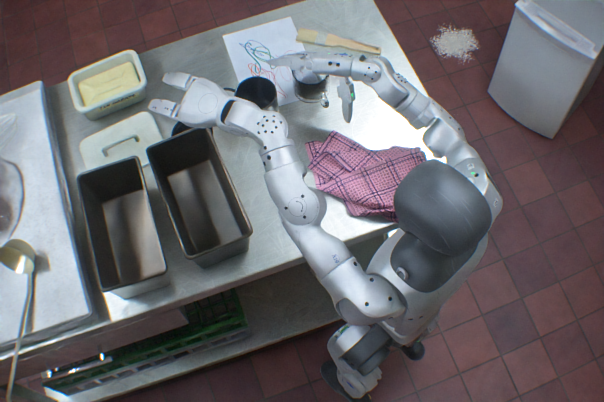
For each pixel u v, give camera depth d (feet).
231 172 4.628
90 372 6.215
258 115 3.592
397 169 4.489
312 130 4.751
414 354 6.854
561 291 7.232
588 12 6.197
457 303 7.220
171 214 4.097
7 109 4.799
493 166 7.906
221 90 3.718
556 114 7.527
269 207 4.512
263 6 9.010
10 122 4.747
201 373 6.961
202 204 4.528
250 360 7.015
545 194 7.738
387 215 4.420
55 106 4.907
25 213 4.426
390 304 3.463
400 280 3.501
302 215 3.518
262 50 5.057
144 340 6.328
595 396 6.710
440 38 8.719
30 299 4.164
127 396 6.858
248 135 3.648
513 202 7.704
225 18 8.939
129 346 6.302
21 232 4.367
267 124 3.564
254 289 6.595
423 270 3.474
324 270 3.494
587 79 7.061
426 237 3.070
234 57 5.036
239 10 8.992
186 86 3.854
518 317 7.128
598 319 7.076
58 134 4.800
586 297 7.190
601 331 7.015
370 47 5.014
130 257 4.379
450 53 8.610
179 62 5.035
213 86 3.726
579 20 6.375
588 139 8.041
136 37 8.856
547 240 7.494
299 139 4.723
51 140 4.622
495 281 7.310
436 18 8.866
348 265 3.487
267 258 4.362
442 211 2.982
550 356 6.927
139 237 4.437
